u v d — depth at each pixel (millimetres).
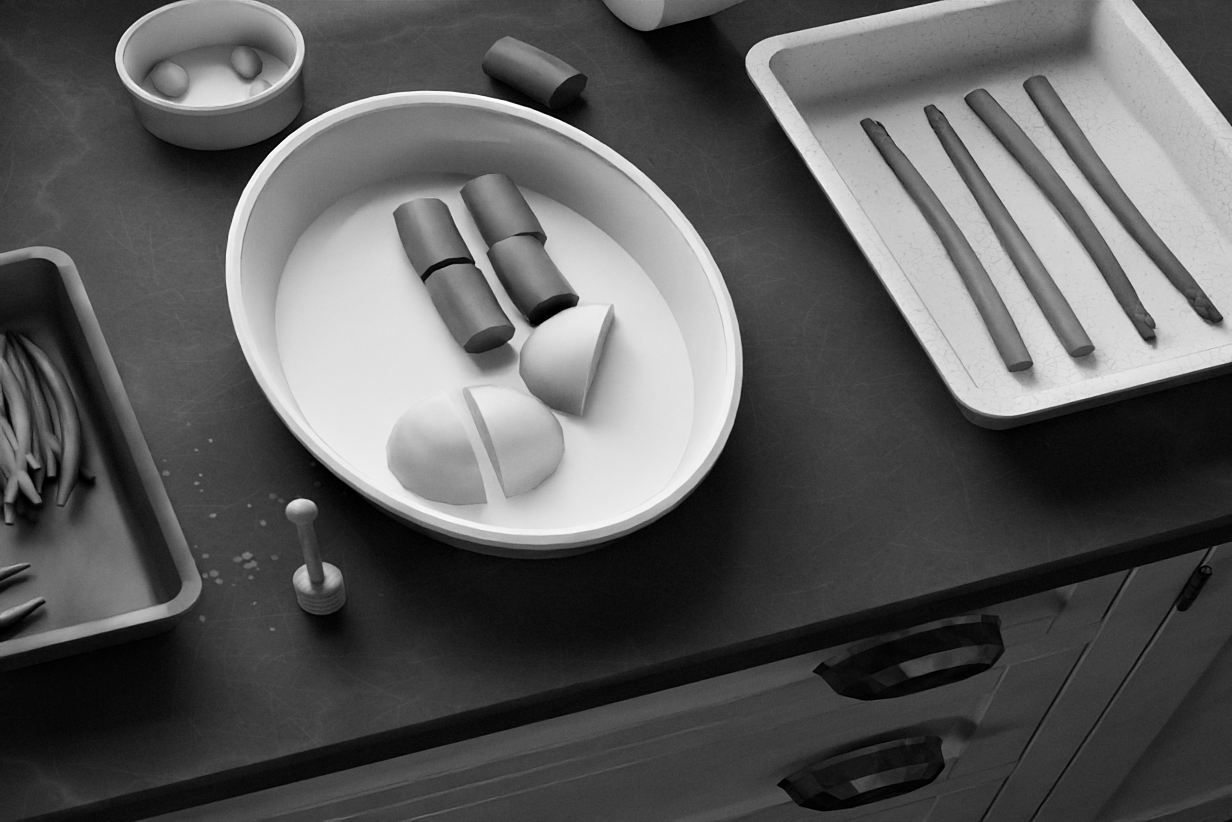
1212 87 1249
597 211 1202
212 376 1181
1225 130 1174
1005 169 1219
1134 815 1764
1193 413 1138
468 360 1170
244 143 1255
